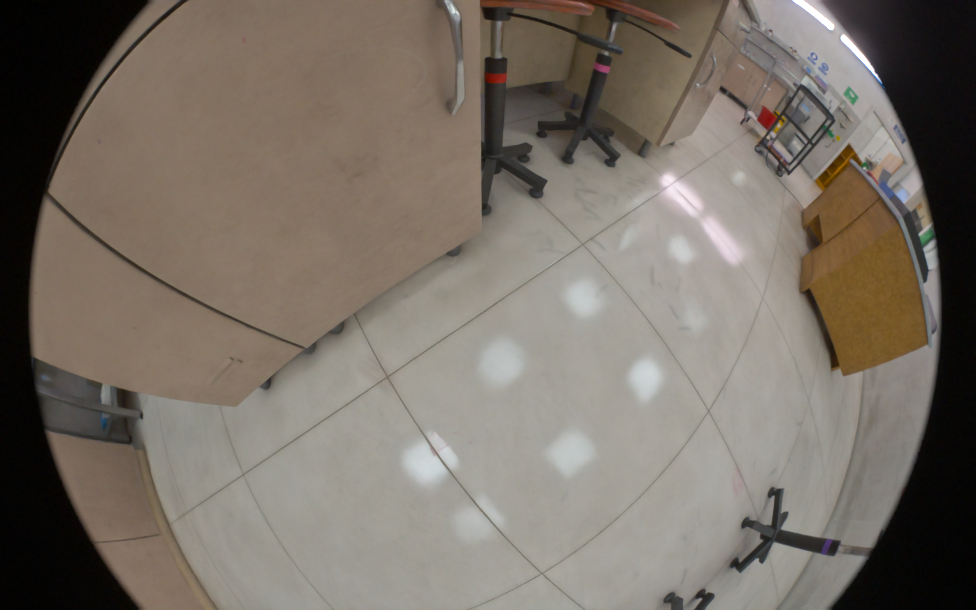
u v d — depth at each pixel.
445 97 0.228
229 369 0.307
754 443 0.437
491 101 0.471
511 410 0.512
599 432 0.492
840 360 0.407
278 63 0.094
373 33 0.121
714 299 0.603
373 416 0.503
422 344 0.560
